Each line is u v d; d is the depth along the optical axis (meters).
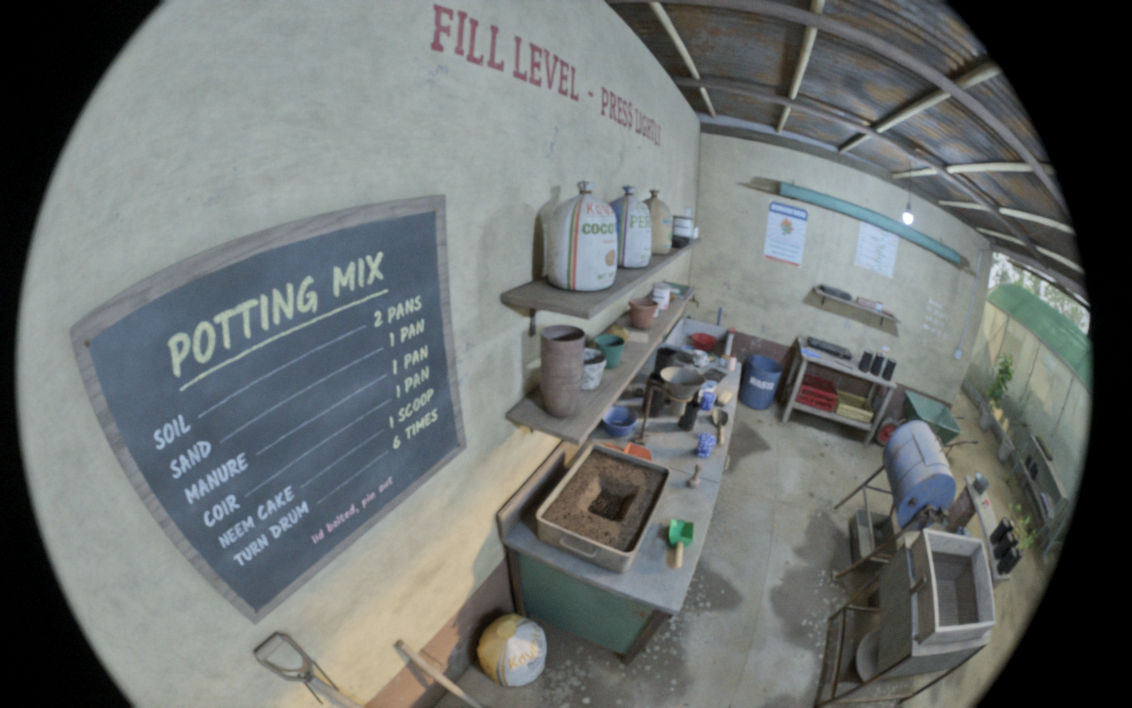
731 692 1.102
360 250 0.494
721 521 2.187
